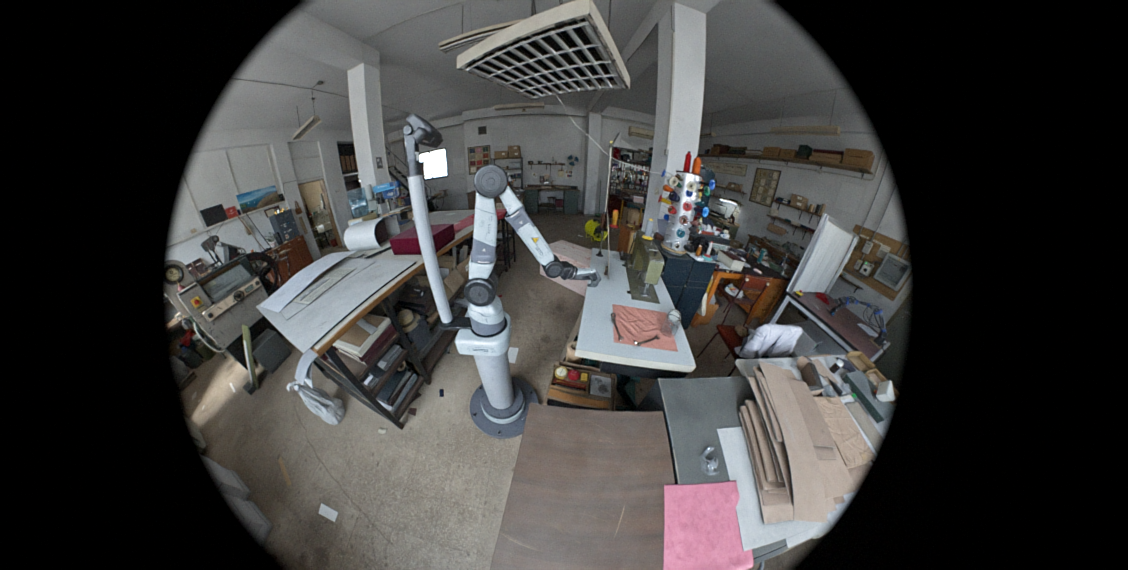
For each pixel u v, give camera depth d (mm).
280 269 2500
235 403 660
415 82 2513
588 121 4801
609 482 380
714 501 270
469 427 1150
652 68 2086
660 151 1633
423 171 6539
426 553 474
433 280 715
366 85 1425
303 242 3050
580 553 239
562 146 5702
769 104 1587
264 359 1012
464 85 3141
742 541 160
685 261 1489
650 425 504
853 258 1088
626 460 425
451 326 832
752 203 3239
